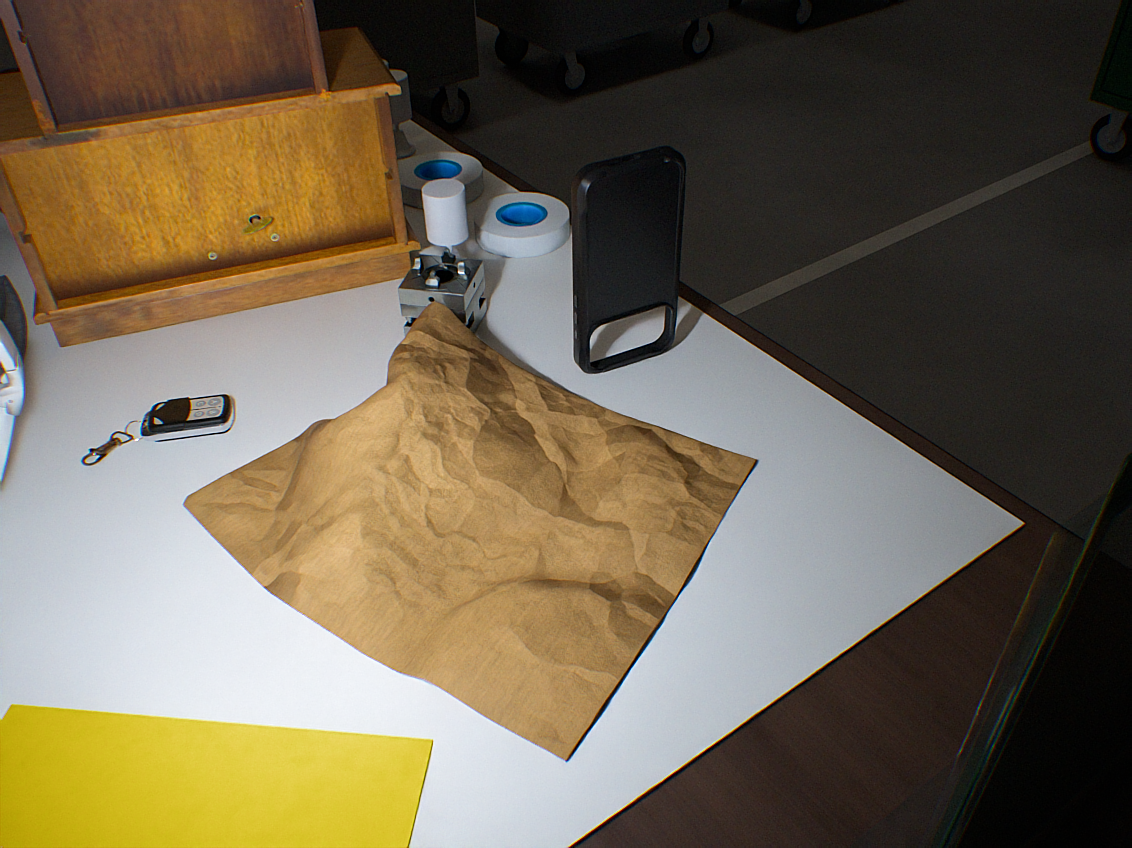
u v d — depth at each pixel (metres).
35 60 0.627
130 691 0.498
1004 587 0.545
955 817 0.305
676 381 0.691
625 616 0.524
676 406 0.669
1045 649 0.255
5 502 0.606
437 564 0.550
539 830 0.437
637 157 0.616
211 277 0.748
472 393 0.625
